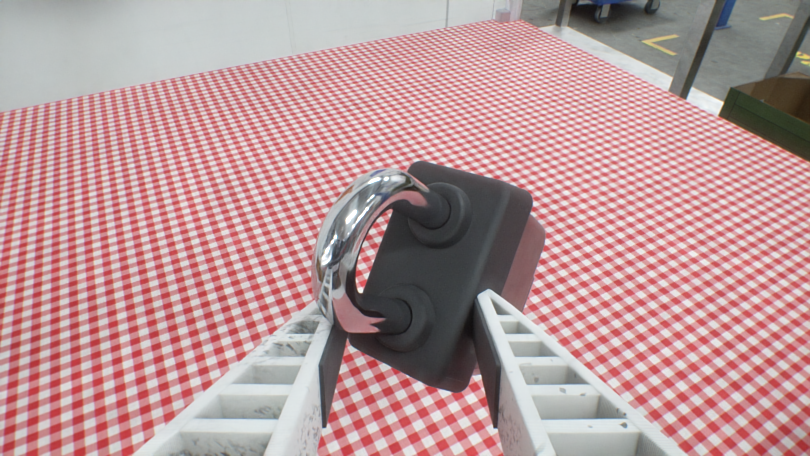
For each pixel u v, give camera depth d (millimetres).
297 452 84
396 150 513
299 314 127
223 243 403
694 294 366
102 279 371
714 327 343
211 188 460
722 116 1380
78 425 284
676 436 283
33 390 300
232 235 411
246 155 503
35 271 377
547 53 717
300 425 86
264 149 512
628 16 3139
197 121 556
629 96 615
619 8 3262
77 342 328
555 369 102
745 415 293
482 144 523
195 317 345
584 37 2217
